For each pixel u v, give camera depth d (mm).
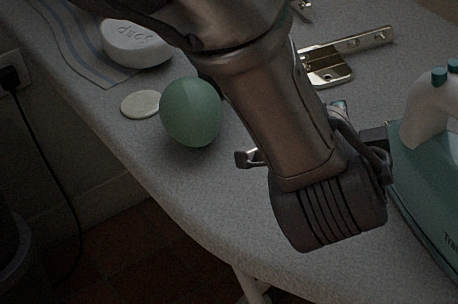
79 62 1004
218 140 882
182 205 820
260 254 766
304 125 513
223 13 448
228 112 913
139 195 2127
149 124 911
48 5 1102
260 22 455
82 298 1937
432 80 688
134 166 874
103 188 2054
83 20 1068
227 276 1942
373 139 650
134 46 967
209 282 1937
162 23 443
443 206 713
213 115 846
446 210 710
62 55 1017
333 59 952
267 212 802
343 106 689
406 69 937
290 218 560
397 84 920
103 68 991
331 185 554
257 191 823
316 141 523
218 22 451
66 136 1943
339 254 757
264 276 767
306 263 753
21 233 993
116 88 962
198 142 843
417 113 722
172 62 987
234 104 501
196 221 805
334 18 1020
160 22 442
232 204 814
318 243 572
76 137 1959
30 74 1818
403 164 764
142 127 908
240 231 788
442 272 731
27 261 972
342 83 930
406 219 773
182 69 976
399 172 774
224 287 1920
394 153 779
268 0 457
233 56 465
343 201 554
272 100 494
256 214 801
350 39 954
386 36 968
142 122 914
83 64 1000
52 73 1000
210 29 453
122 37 985
